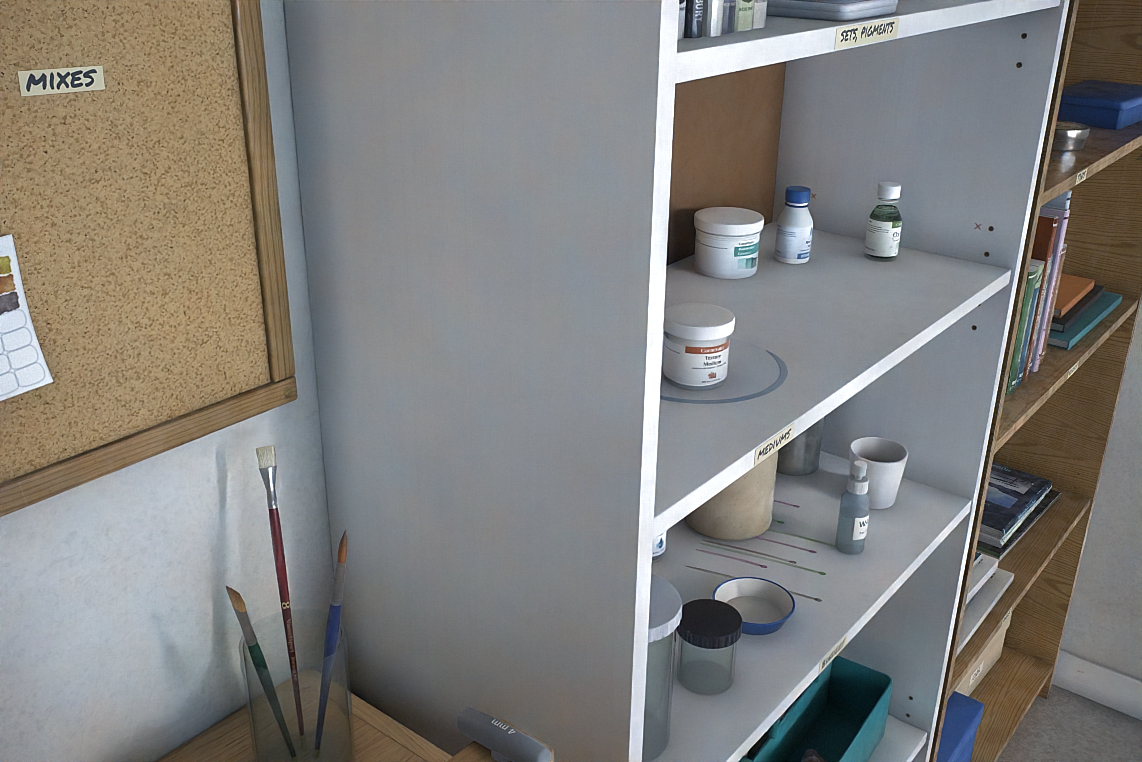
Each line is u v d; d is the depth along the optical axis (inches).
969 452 56.59
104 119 28.49
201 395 33.11
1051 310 66.86
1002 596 74.00
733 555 52.14
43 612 31.45
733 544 53.03
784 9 33.75
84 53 27.63
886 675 62.02
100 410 30.59
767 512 53.41
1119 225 78.97
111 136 28.76
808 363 41.27
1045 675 91.61
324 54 31.93
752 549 52.65
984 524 79.06
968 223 52.96
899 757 61.60
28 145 27.13
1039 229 62.40
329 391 36.96
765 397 38.39
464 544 34.94
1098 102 68.07
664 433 35.69
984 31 49.80
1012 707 87.90
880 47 52.99
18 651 31.15
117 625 33.56
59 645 32.15
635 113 25.81
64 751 33.24
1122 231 78.97
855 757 58.31
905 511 56.15
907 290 49.18
